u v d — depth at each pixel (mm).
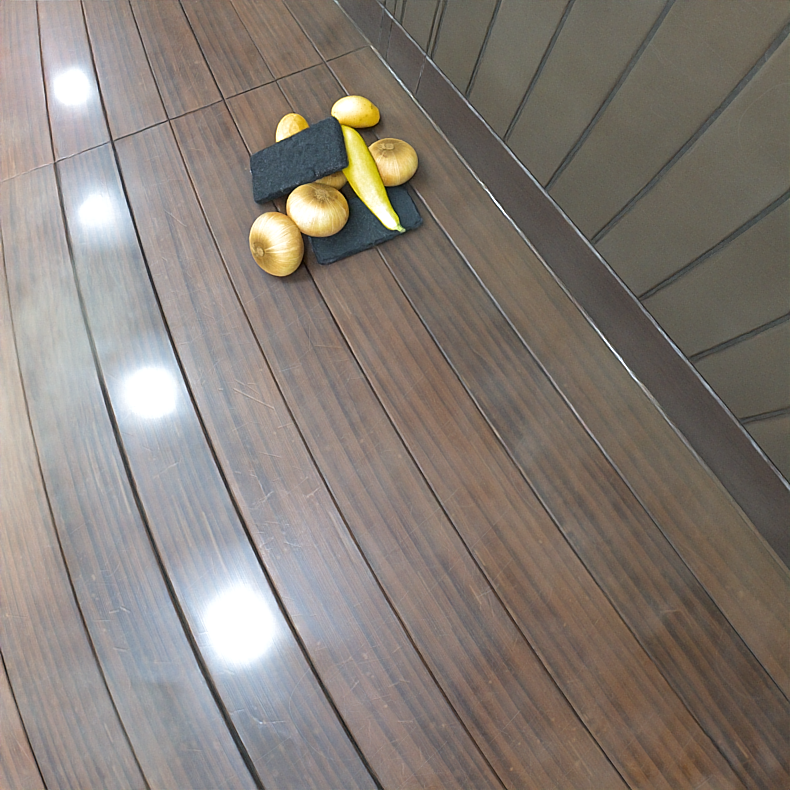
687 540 435
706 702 297
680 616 372
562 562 432
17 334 581
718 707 290
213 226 734
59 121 846
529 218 727
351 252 709
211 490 481
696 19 403
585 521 464
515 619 391
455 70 793
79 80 919
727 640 343
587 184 594
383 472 510
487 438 541
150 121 865
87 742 269
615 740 284
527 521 468
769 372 401
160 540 435
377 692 338
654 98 469
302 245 663
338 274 695
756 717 271
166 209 747
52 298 625
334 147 710
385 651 369
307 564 432
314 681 344
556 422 553
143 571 408
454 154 858
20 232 689
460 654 366
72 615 361
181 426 531
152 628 366
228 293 662
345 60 1005
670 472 497
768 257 386
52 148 806
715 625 358
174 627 370
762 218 387
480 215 775
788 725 255
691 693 308
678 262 489
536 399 575
